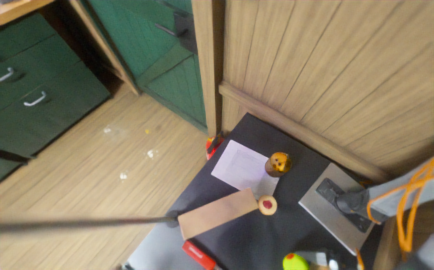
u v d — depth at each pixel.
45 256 1.177
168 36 0.821
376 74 0.423
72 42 1.599
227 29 0.588
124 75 1.531
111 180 1.408
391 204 0.414
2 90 1.073
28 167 1.444
